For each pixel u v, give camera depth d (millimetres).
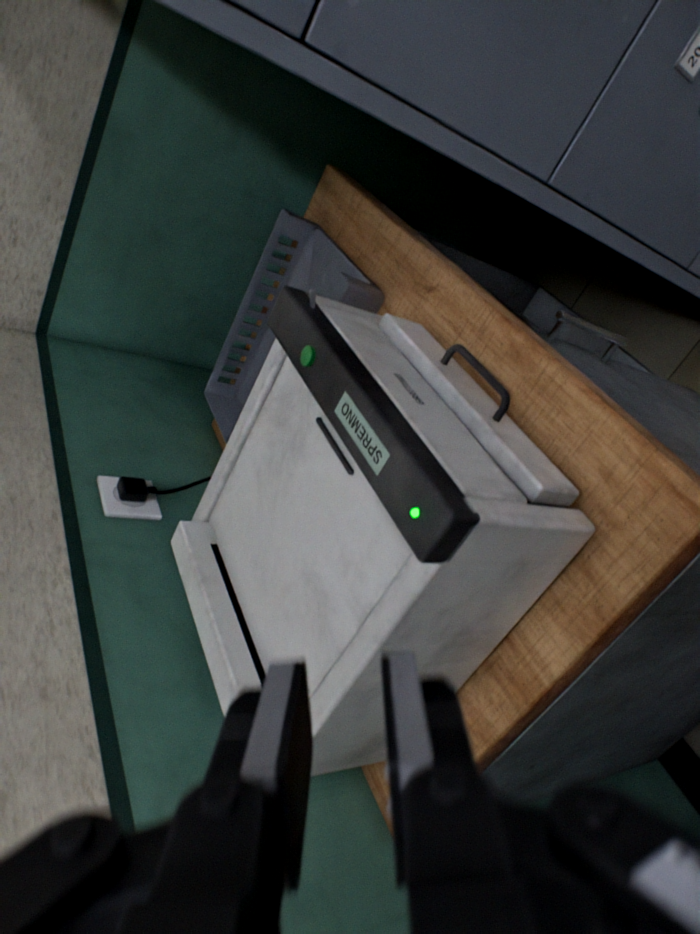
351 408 564
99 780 634
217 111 1104
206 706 758
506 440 583
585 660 582
